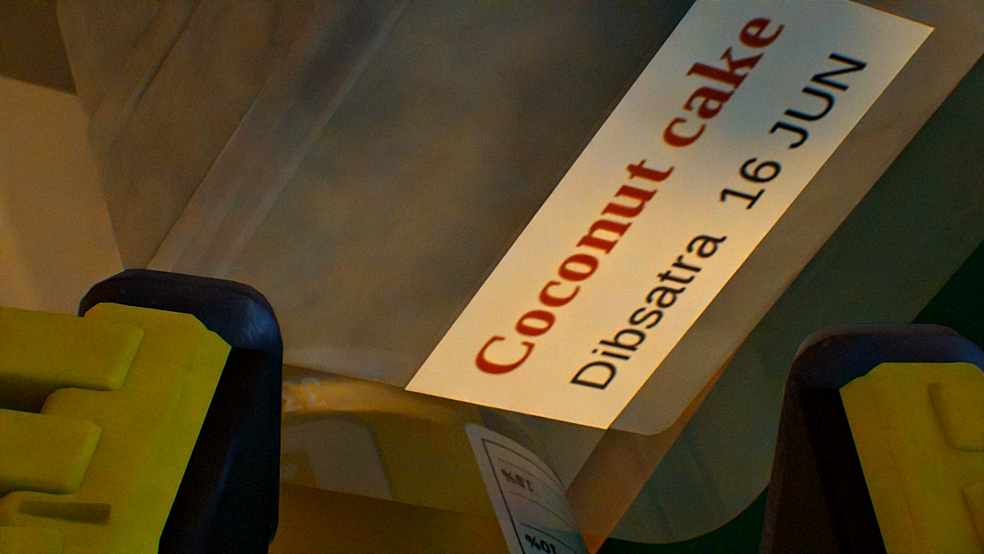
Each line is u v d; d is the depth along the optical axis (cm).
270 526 19.2
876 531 16.9
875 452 17.4
